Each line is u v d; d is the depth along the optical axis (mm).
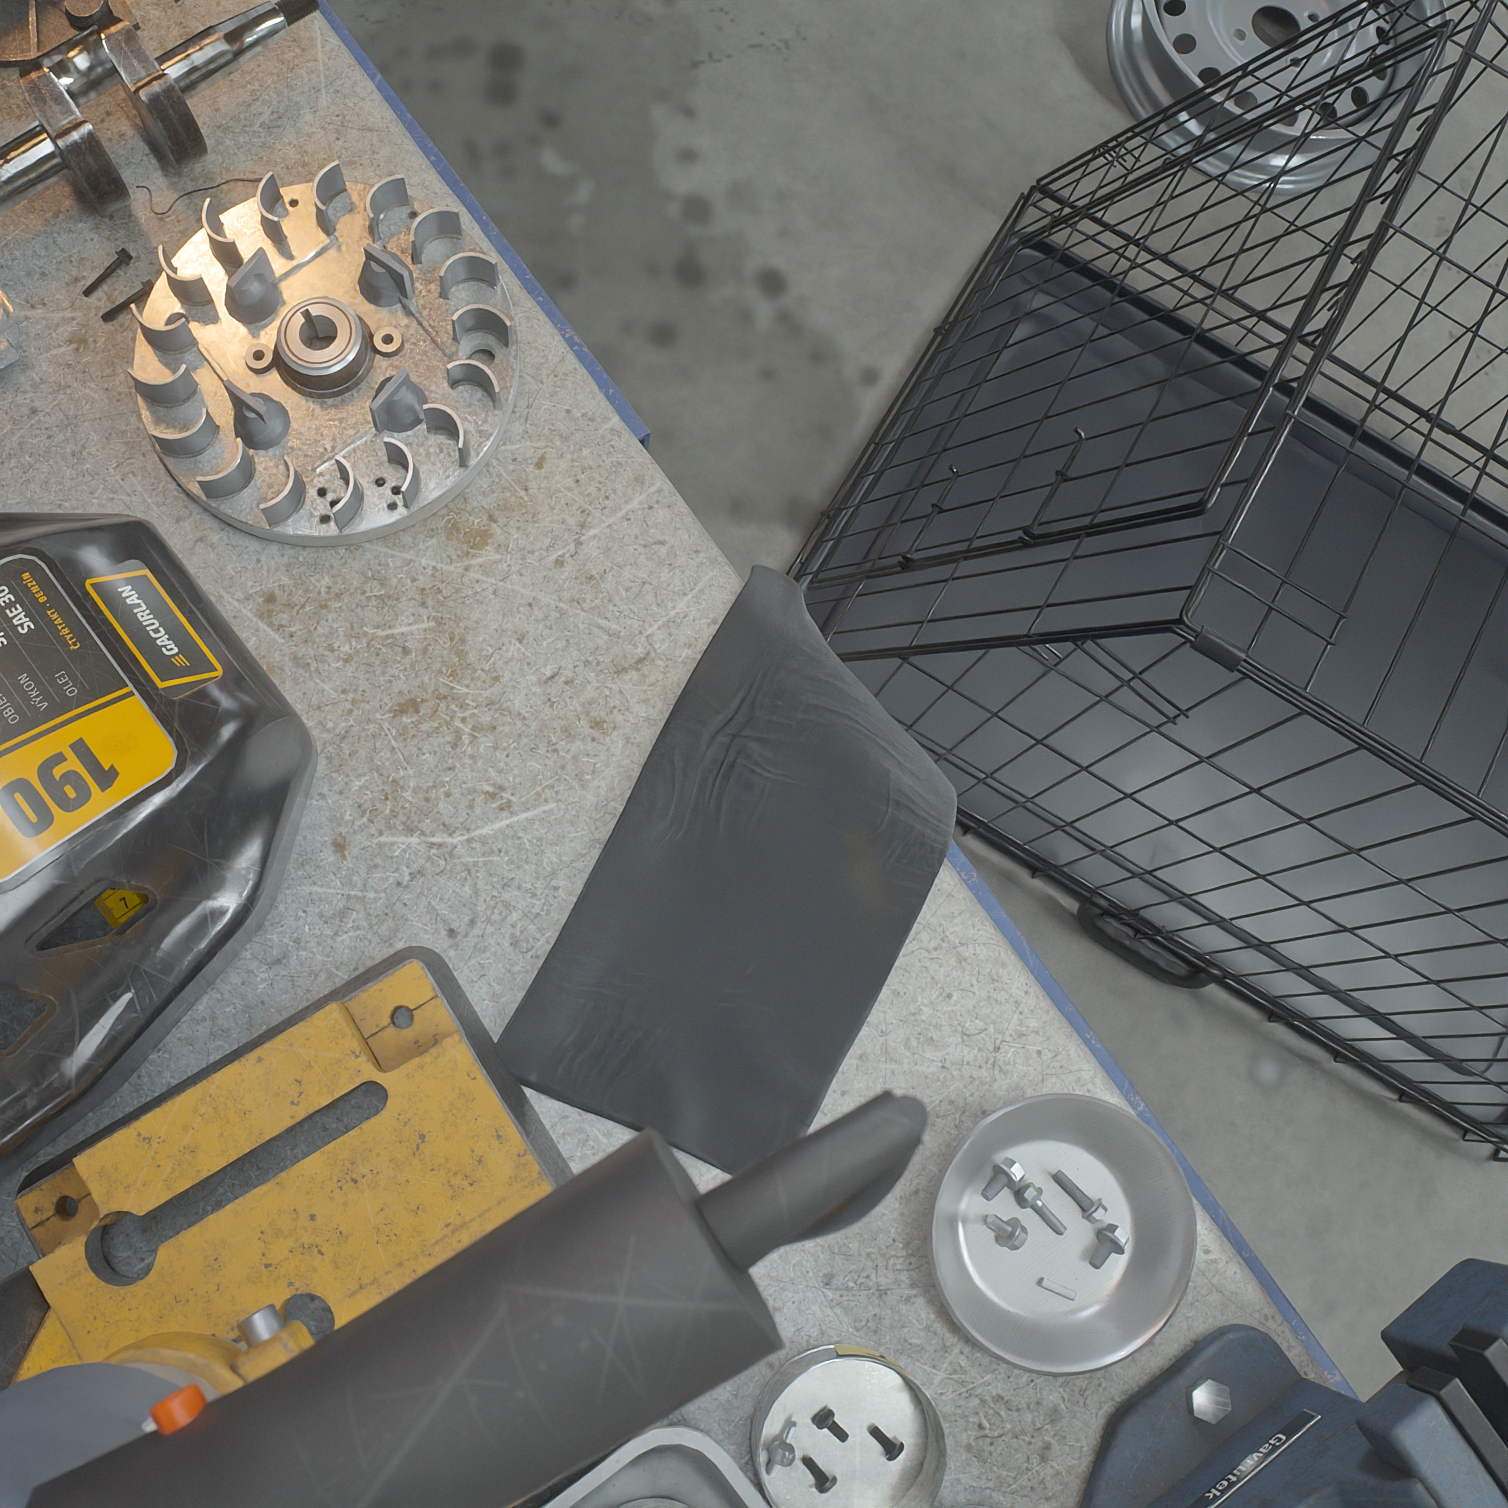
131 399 776
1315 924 1603
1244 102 1866
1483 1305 560
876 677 1661
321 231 783
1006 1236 661
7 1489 254
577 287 1778
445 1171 645
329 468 751
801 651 749
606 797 732
